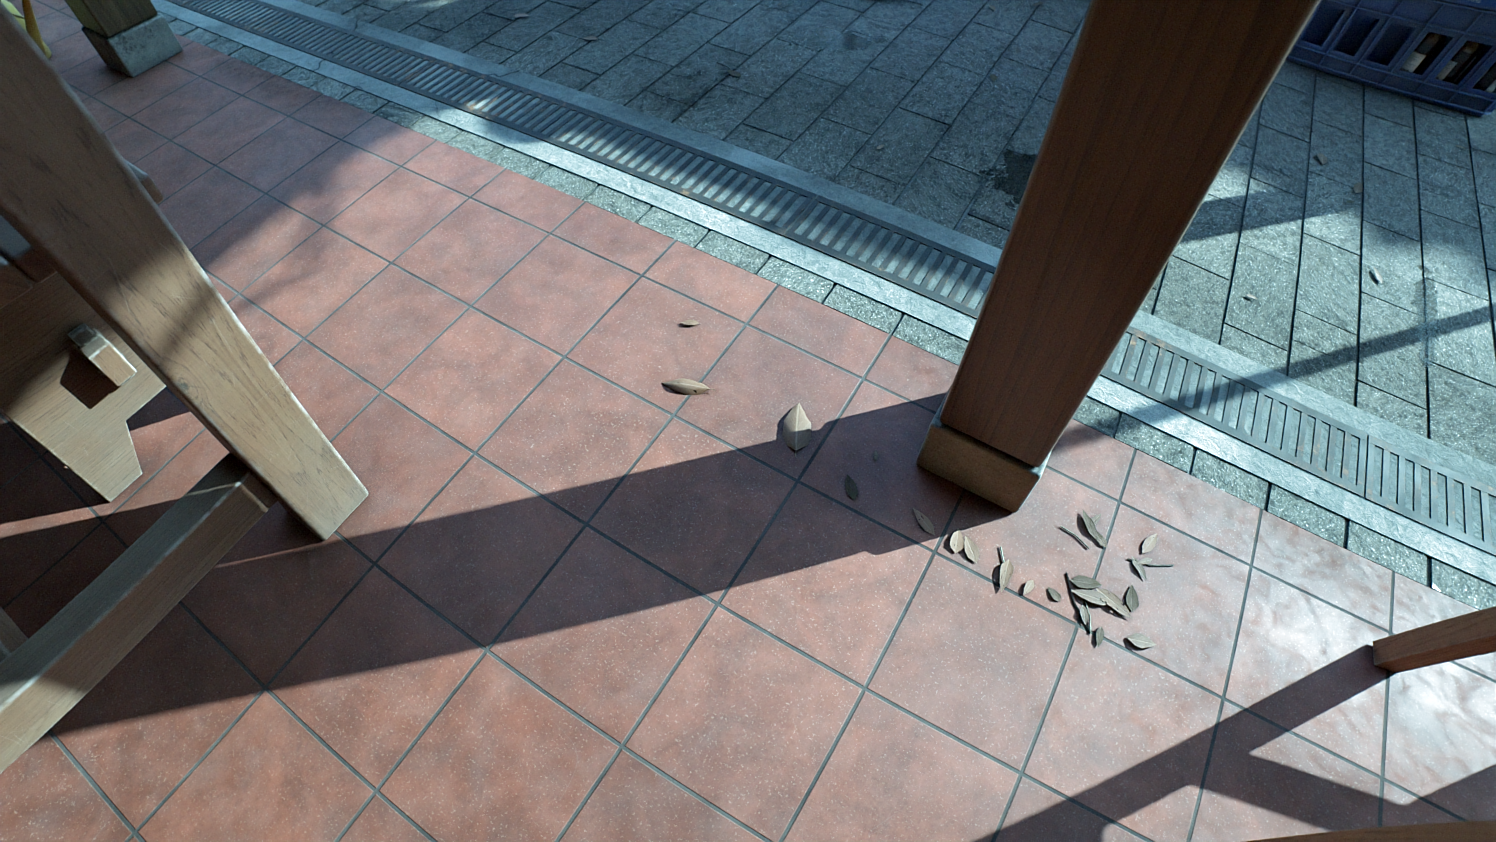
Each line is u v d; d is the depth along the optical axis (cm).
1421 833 45.3
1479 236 131.3
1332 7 164.8
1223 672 81.8
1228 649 83.5
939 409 93.1
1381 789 73.2
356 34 171.9
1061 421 79.5
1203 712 79.1
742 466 99.5
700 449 101.0
